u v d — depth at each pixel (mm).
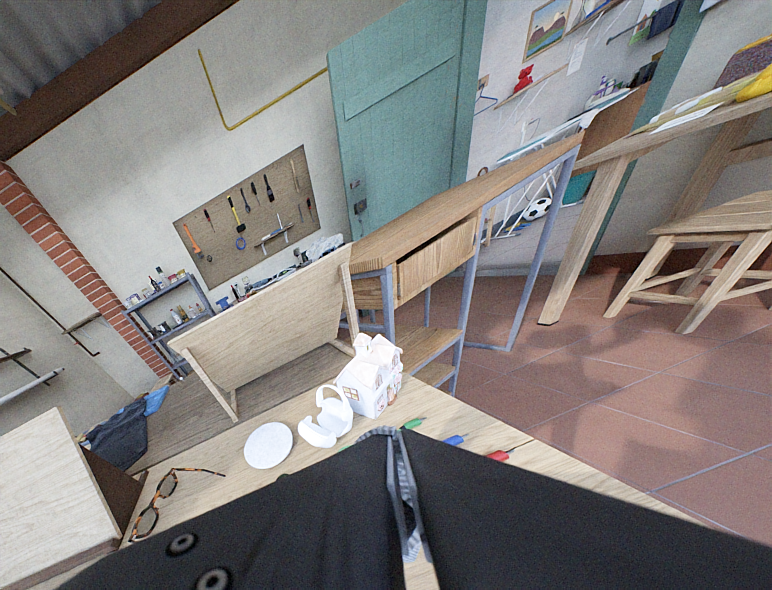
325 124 1856
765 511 518
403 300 653
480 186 724
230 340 465
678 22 887
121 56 1435
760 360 731
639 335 968
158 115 1648
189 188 1904
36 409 1721
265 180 1941
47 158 1653
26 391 1714
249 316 425
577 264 1031
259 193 2007
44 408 1782
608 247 1295
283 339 543
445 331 919
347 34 1619
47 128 1558
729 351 785
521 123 2124
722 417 667
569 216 2169
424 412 329
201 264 2222
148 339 2461
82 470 382
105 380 2580
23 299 2064
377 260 571
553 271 1591
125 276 2162
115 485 432
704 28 857
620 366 903
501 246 2309
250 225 2125
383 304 650
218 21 1479
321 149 1938
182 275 2015
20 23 1138
